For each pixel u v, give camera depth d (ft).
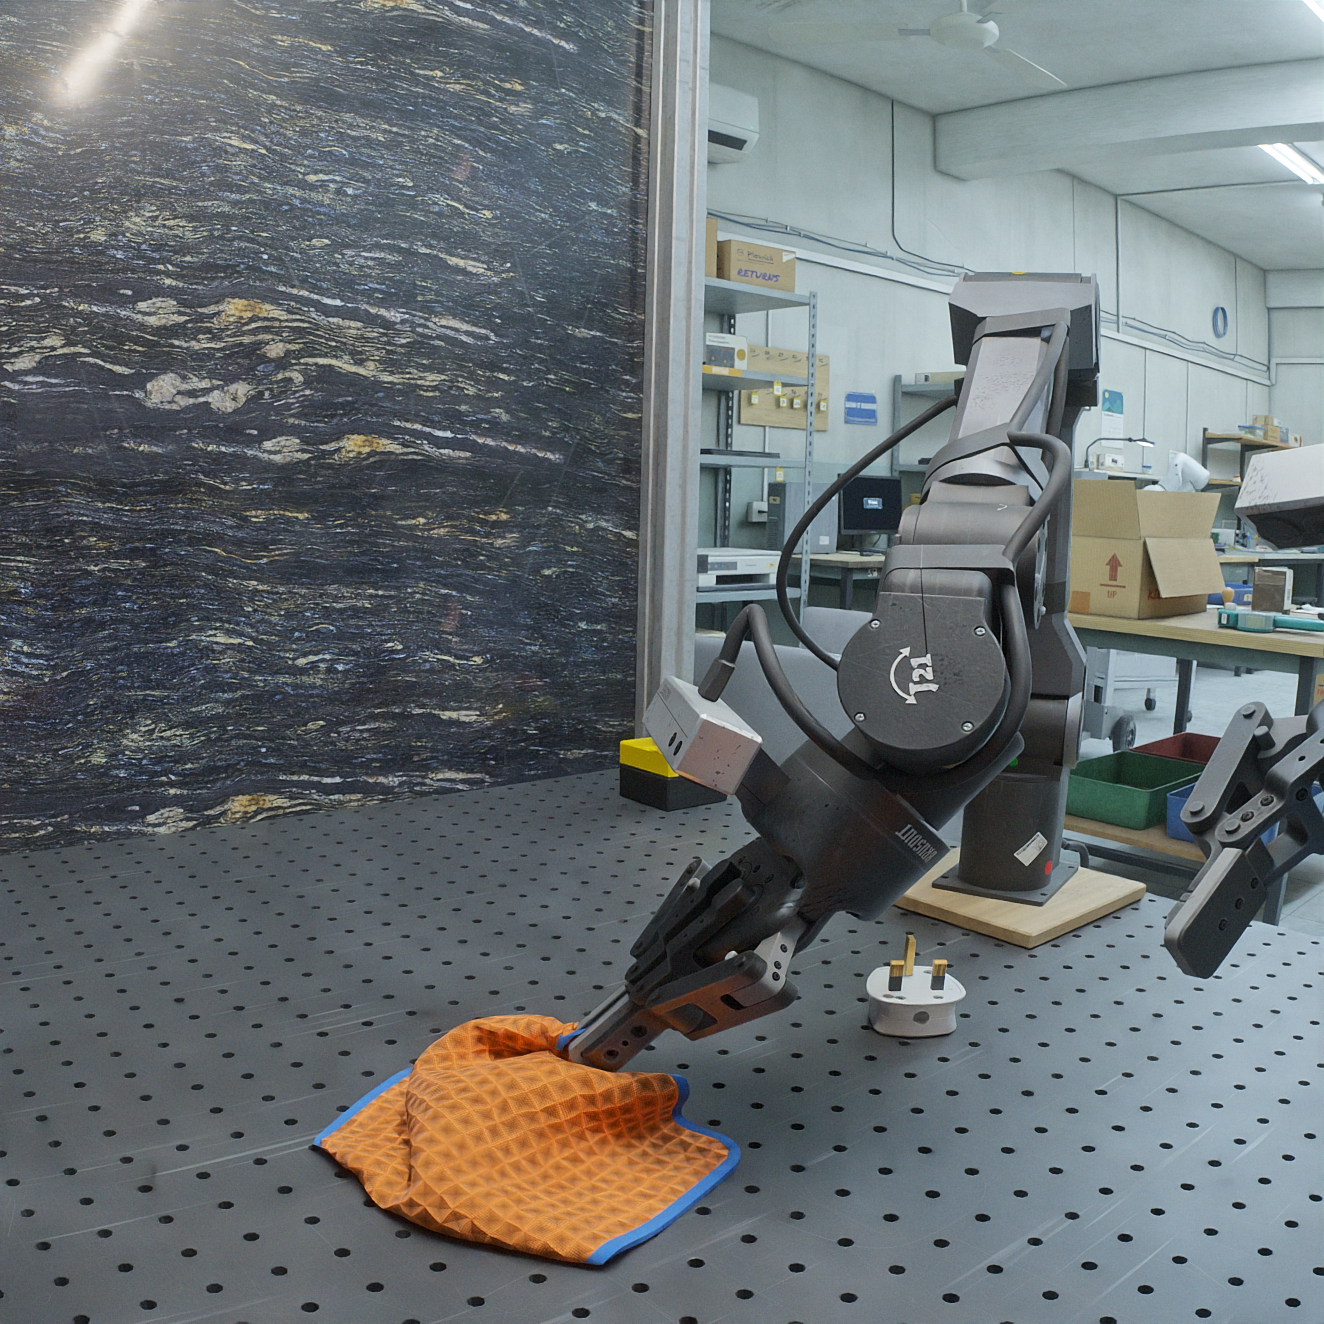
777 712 6.621
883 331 16.643
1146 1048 1.825
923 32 10.639
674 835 3.088
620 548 3.711
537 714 3.604
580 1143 1.483
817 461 16.111
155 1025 1.832
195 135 2.671
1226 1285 1.154
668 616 3.701
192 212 2.711
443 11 3.024
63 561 2.661
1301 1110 1.562
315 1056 1.776
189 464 2.827
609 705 3.772
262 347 2.897
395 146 3.022
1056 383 1.903
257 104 2.754
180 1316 1.092
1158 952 2.253
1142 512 9.694
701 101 3.485
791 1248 1.308
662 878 2.742
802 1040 1.898
